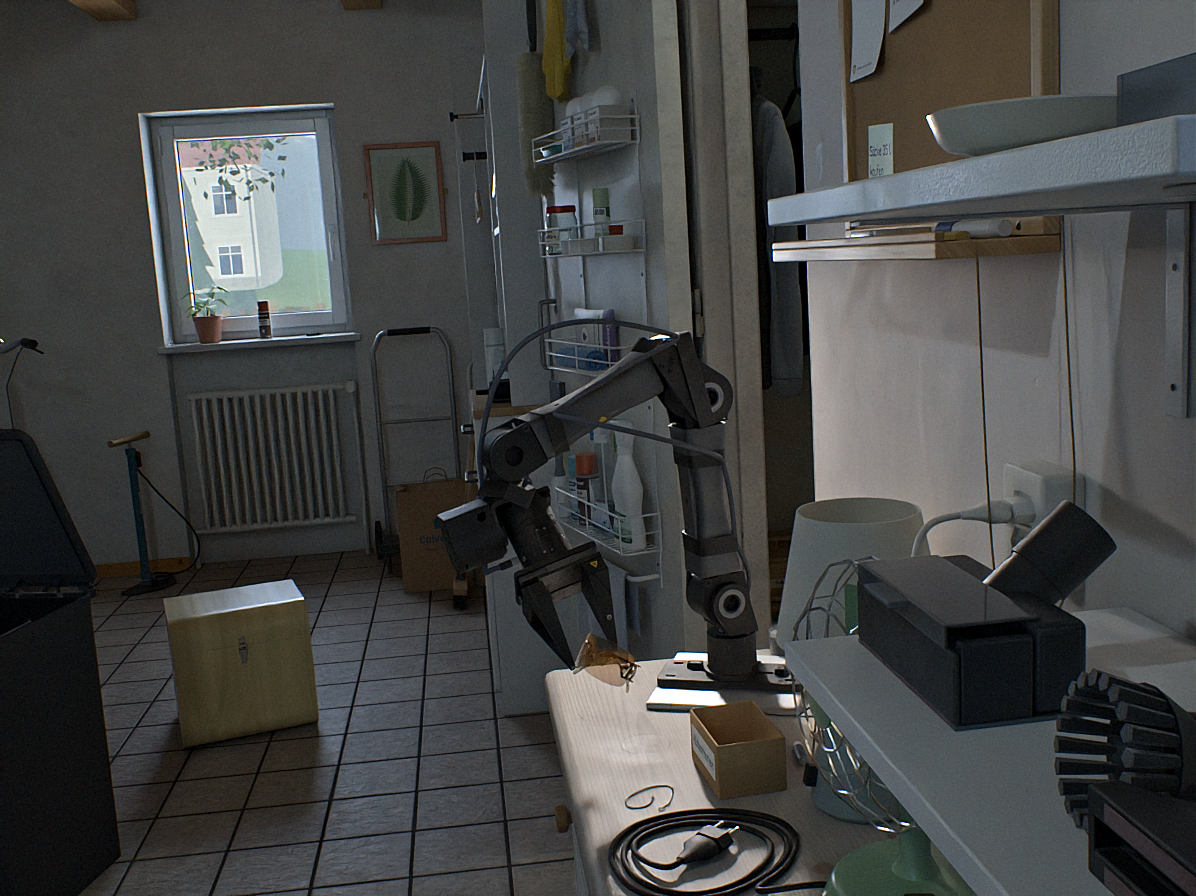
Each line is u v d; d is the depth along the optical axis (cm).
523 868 243.3
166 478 507.9
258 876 246.2
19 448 231.6
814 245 122.1
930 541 124.6
